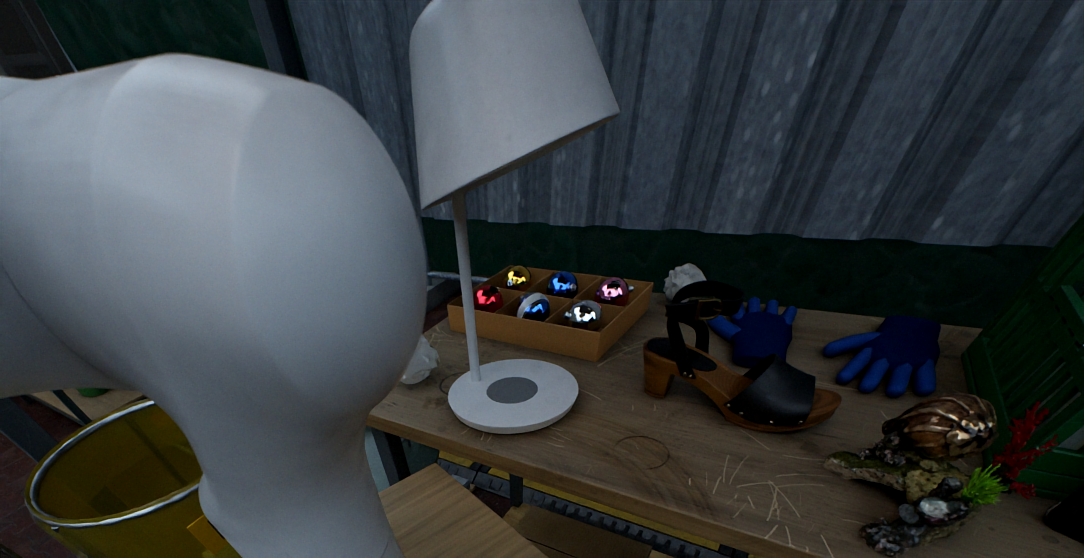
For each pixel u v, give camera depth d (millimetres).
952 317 1739
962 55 482
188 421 161
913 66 501
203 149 102
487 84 305
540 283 771
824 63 539
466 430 557
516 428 526
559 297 712
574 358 655
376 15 748
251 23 2388
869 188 584
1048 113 476
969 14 461
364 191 119
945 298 1719
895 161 556
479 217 908
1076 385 360
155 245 111
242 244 107
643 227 753
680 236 2040
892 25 492
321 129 110
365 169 119
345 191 115
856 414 502
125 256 114
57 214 118
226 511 222
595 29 618
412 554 496
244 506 215
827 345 579
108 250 115
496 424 530
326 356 132
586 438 522
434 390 633
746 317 648
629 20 603
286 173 105
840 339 582
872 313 1854
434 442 573
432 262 2852
